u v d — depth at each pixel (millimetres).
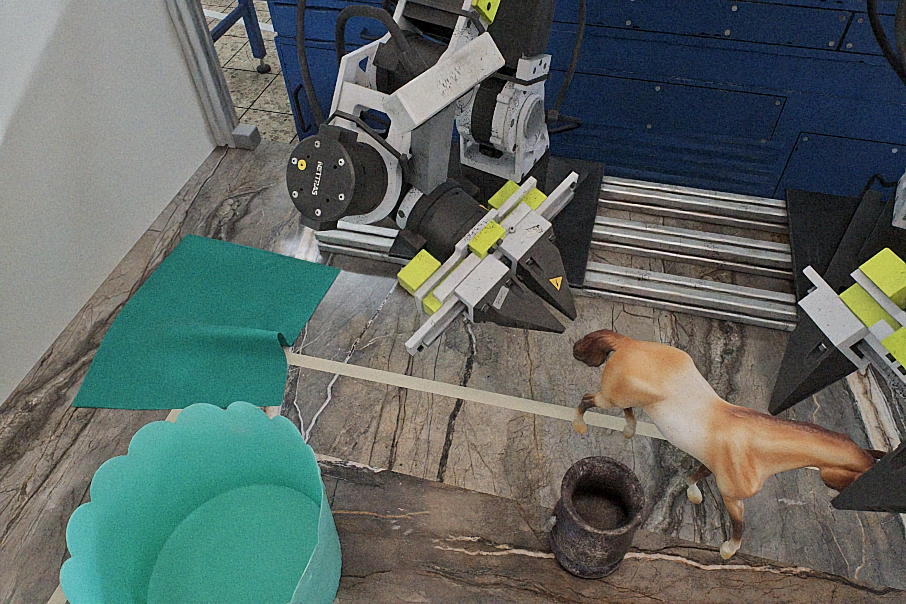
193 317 749
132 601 519
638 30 1335
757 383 672
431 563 560
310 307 756
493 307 501
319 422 656
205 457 567
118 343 728
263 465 587
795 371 430
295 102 1656
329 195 466
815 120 1386
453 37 504
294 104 1716
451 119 472
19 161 649
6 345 672
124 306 766
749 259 757
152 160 840
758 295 712
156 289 781
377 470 618
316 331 733
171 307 761
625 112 1492
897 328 390
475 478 611
